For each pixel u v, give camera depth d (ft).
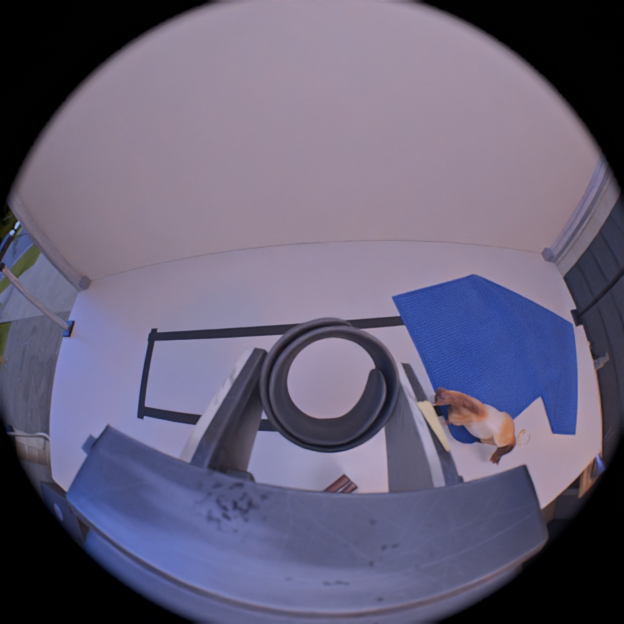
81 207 1.116
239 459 0.194
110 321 1.639
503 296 1.566
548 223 1.434
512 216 1.485
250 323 1.565
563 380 1.145
